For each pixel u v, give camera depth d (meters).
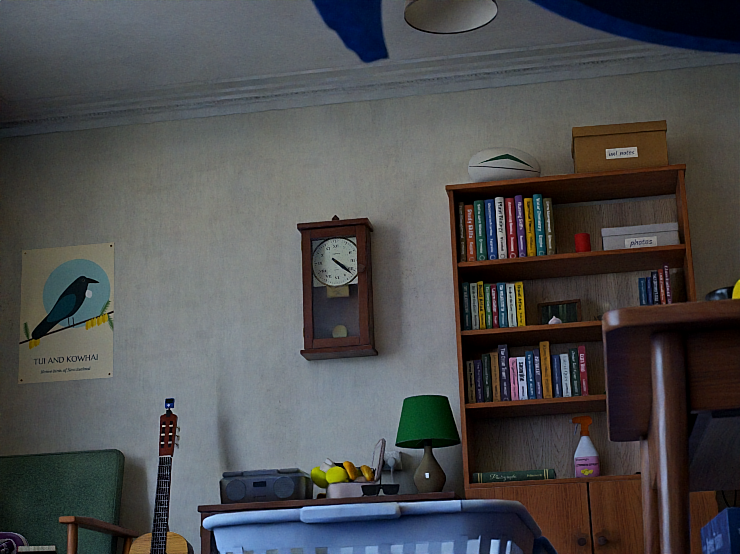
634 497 4.908
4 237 5.977
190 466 5.570
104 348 5.763
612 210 5.505
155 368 5.703
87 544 5.328
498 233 5.304
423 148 5.742
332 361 5.577
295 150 5.841
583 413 5.321
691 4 0.921
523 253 5.269
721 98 5.571
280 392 5.583
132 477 5.601
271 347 5.638
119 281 5.830
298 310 5.658
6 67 5.614
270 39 5.448
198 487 5.542
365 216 5.710
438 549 1.772
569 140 5.639
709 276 5.396
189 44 5.466
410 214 5.678
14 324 5.865
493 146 5.690
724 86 5.581
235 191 5.841
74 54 5.517
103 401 5.706
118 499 5.421
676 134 5.566
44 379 5.775
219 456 5.559
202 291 5.753
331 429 5.507
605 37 5.543
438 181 5.693
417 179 5.712
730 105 5.557
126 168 5.959
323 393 5.550
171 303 5.763
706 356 1.473
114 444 5.650
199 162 5.905
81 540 5.342
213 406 5.617
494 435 5.360
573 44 5.574
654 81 5.639
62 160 6.023
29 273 5.911
